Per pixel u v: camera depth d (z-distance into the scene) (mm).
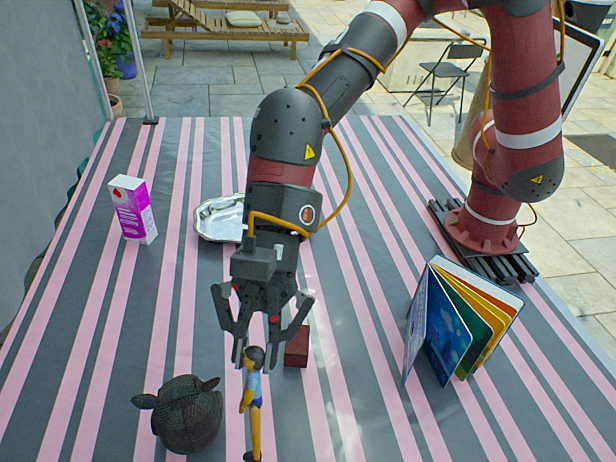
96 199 1233
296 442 731
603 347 2005
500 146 759
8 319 876
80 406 755
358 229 1210
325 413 775
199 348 864
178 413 612
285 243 471
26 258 995
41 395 766
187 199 1265
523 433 774
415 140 1689
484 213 1063
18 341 849
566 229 2729
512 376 866
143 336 877
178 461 695
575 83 774
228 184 1344
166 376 810
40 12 1124
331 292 1011
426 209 1314
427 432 762
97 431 723
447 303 781
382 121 1811
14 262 939
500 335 786
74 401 761
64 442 706
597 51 724
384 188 1392
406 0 645
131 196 990
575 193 3090
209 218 1192
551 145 713
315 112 487
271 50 5296
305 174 481
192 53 4975
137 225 1053
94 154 1428
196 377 649
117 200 1013
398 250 1150
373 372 849
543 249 2552
